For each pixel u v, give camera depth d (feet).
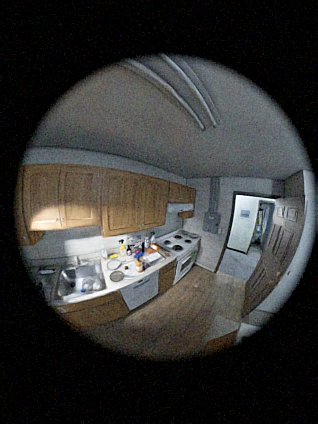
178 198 5.221
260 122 0.595
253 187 3.648
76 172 1.566
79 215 1.807
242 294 2.636
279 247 1.522
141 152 3.167
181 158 3.604
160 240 5.708
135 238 4.541
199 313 2.347
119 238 3.844
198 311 2.484
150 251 4.353
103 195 2.316
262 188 3.193
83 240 2.544
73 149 1.739
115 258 3.305
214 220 5.503
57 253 1.554
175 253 4.340
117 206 2.720
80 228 2.459
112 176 2.450
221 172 4.462
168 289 4.225
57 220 1.229
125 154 3.239
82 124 0.968
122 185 2.746
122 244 3.619
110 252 3.444
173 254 4.243
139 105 0.964
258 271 2.536
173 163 4.313
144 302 2.908
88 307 0.980
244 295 2.490
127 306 2.337
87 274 2.170
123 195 2.830
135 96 0.729
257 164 2.185
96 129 1.357
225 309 2.132
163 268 3.485
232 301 2.470
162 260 3.694
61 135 0.872
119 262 3.114
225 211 5.184
